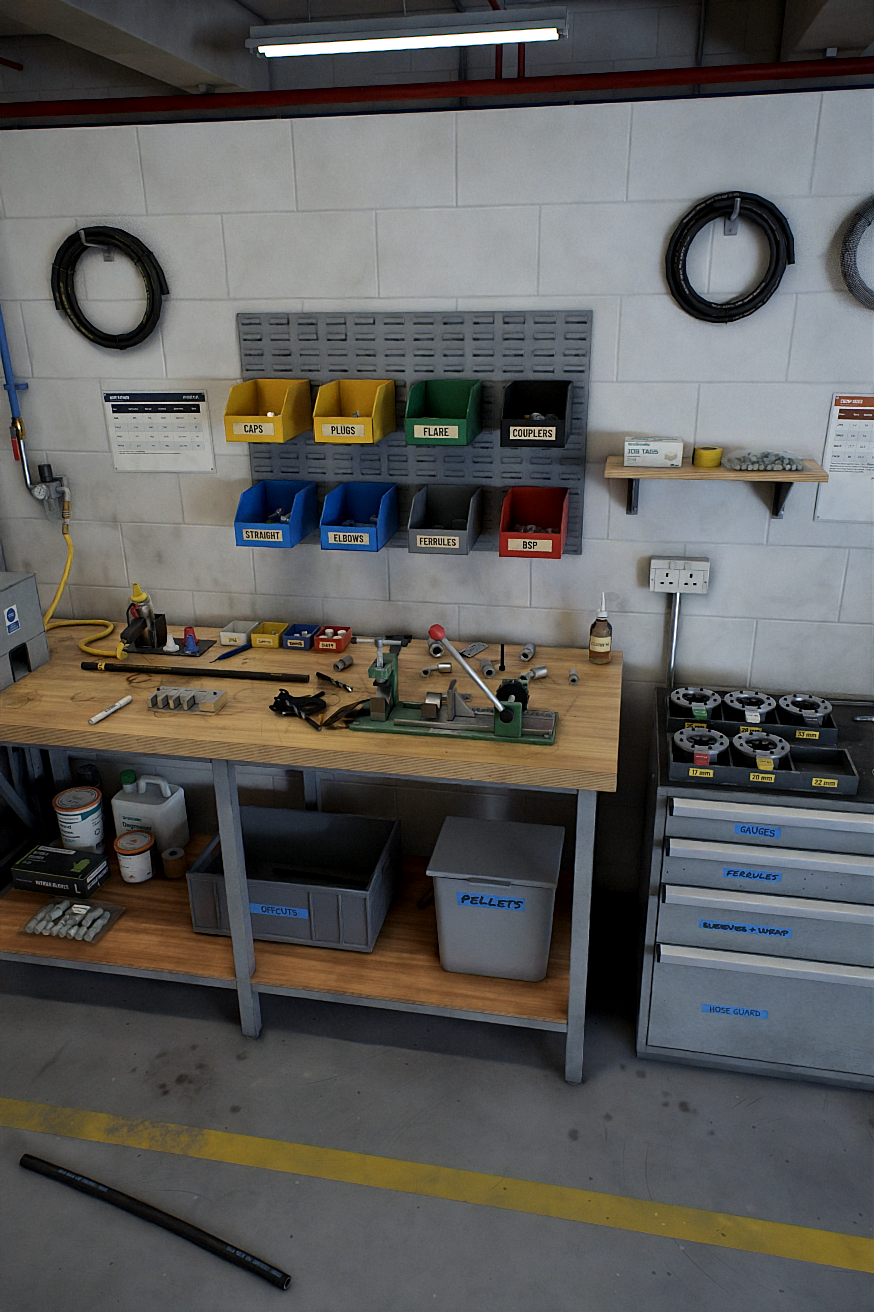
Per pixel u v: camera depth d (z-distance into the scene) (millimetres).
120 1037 2506
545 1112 2262
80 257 2499
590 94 4659
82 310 2550
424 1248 1952
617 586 2545
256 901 2503
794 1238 1964
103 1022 2558
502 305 2339
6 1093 2341
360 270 2374
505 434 2209
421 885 2774
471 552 2589
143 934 2584
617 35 4549
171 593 2816
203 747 2116
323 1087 2340
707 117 2113
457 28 3509
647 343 2307
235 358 2517
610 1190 2069
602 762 1986
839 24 3610
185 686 2391
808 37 3795
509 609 2629
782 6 4388
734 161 2134
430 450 2495
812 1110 2260
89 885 2733
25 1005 2624
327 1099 2306
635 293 2272
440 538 2332
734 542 2443
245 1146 2185
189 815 3108
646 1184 2082
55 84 5122
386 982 2393
